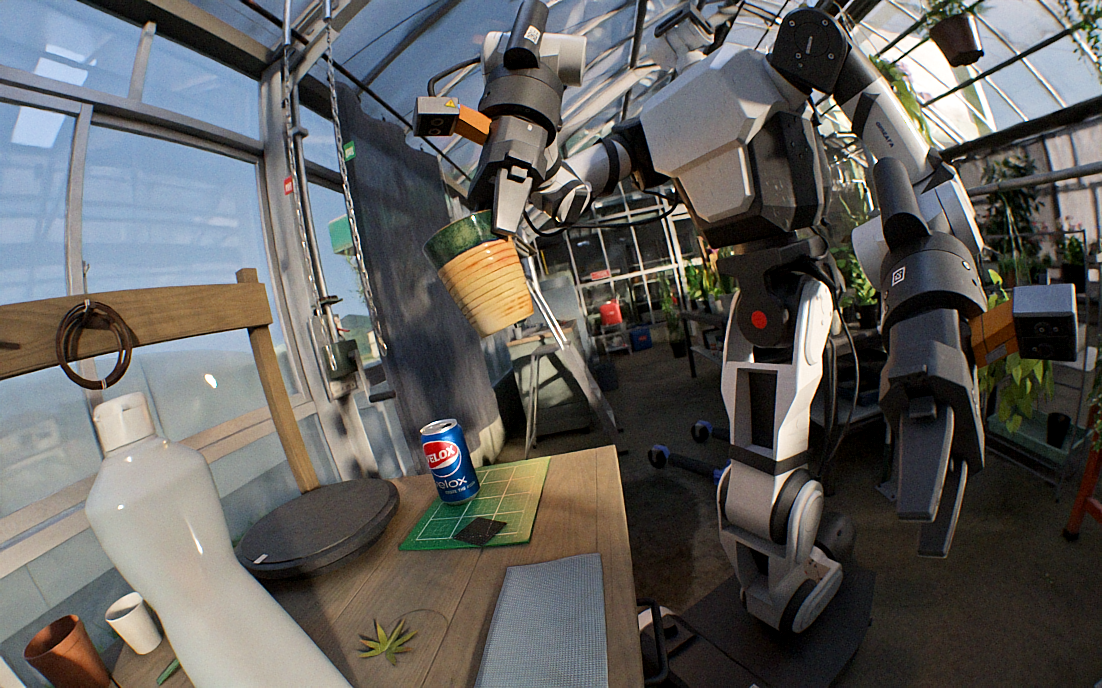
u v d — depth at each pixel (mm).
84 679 112
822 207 467
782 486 518
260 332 637
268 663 131
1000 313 101
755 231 486
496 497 524
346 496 540
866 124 297
